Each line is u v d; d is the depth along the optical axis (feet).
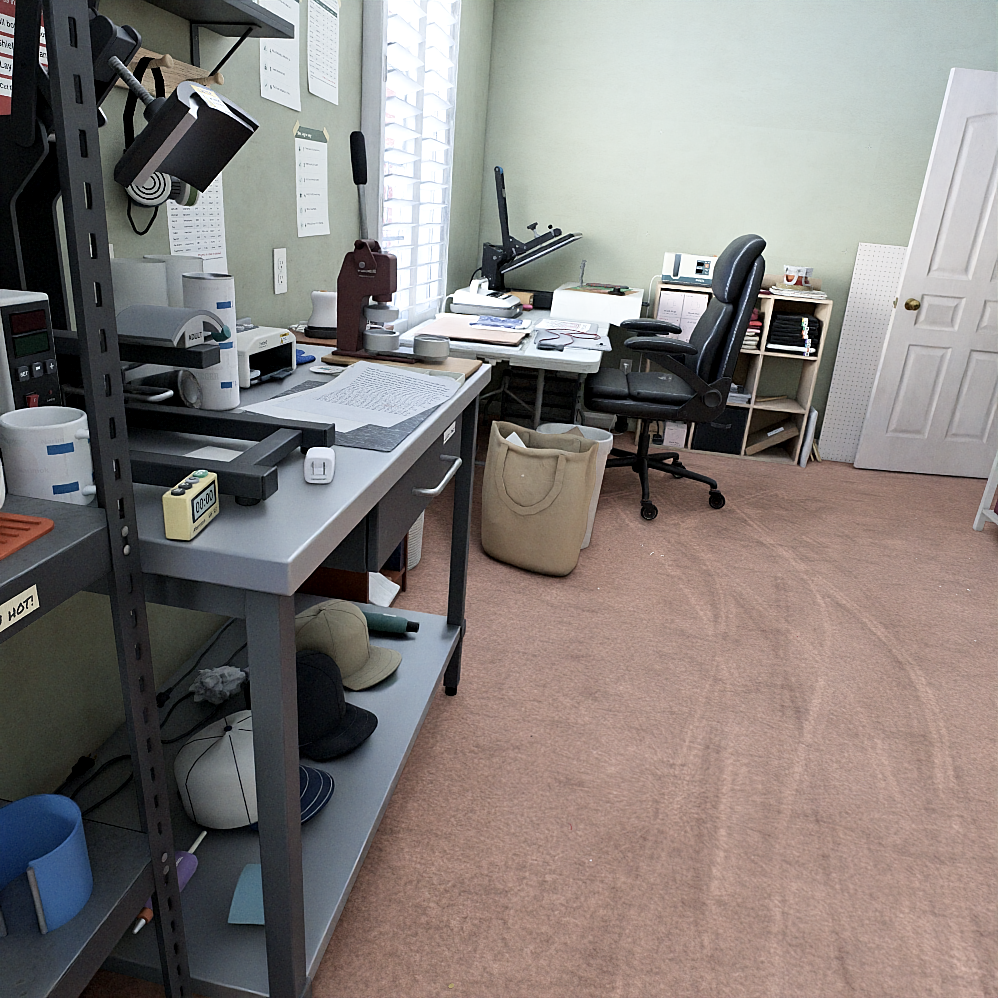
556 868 4.795
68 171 1.803
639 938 4.356
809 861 4.989
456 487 5.737
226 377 3.768
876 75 12.282
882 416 13.361
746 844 5.095
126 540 2.244
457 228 12.527
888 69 12.222
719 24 12.441
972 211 12.098
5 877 2.455
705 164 13.214
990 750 6.239
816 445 14.115
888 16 11.969
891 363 13.018
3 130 2.568
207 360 2.852
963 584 9.347
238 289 5.731
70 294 3.983
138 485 2.795
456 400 4.455
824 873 4.900
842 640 7.814
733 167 13.150
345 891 3.709
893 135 12.535
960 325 12.754
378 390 4.435
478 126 13.040
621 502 11.192
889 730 6.411
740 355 14.121
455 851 4.864
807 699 6.765
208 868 3.746
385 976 4.021
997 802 5.643
